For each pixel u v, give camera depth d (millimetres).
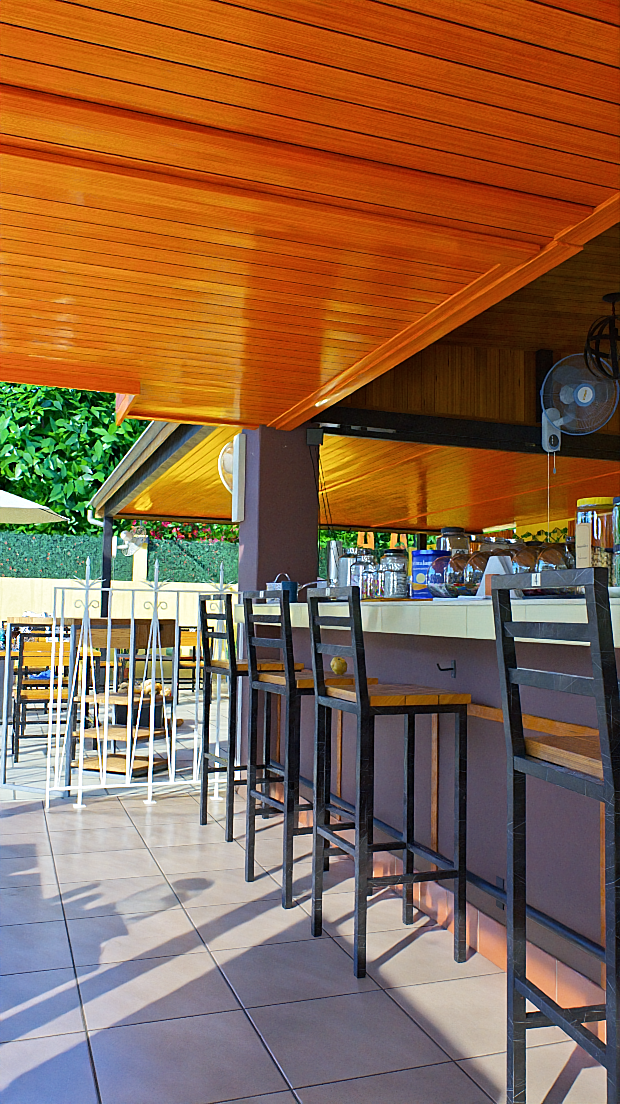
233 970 2492
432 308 2920
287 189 2117
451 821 2861
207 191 2089
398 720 3272
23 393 14699
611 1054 1336
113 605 12739
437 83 1684
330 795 3727
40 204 2218
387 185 2056
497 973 2504
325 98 1740
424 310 2941
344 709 2612
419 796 3084
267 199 2136
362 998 2325
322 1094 1858
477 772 2718
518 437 5286
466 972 2507
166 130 1837
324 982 2422
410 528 12249
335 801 3656
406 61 1619
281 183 2088
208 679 4224
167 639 5612
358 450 6481
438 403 5182
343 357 3497
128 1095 1841
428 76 1663
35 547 12430
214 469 7464
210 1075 1926
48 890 3170
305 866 3527
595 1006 1701
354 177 2021
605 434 5505
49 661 5859
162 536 13984
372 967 2531
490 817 2636
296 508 4806
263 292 2801
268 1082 1902
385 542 16810
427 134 1864
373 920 2919
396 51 1591
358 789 2495
